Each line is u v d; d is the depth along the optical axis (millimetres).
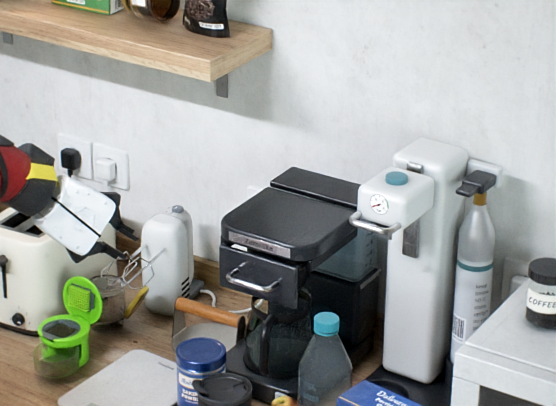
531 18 2400
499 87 2476
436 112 2559
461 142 2554
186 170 2910
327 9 2600
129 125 2947
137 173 2983
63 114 3031
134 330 2799
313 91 2680
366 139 2657
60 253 2739
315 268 2460
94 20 2697
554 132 2453
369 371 2680
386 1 2531
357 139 2667
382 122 2625
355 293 2619
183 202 2945
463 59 2493
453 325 2557
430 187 2395
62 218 2322
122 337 2775
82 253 2361
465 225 2470
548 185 2495
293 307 2463
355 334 2655
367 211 2377
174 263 2790
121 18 2709
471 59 2485
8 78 3077
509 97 2473
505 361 2211
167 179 2946
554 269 2263
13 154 2246
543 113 2451
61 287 2763
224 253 2500
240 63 2605
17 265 2717
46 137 3081
